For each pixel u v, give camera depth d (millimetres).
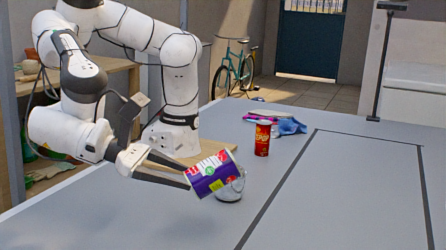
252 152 1552
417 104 2652
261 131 1484
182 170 1024
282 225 1082
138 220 1065
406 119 2697
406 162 1547
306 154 1565
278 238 1025
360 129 1895
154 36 1355
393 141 1763
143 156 1002
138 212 1102
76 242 961
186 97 1378
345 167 1469
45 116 952
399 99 2680
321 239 1031
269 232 1048
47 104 2769
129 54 3528
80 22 1257
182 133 1409
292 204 1192
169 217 1087
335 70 6745
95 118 996
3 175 1897
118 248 949
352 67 6614
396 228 1101
